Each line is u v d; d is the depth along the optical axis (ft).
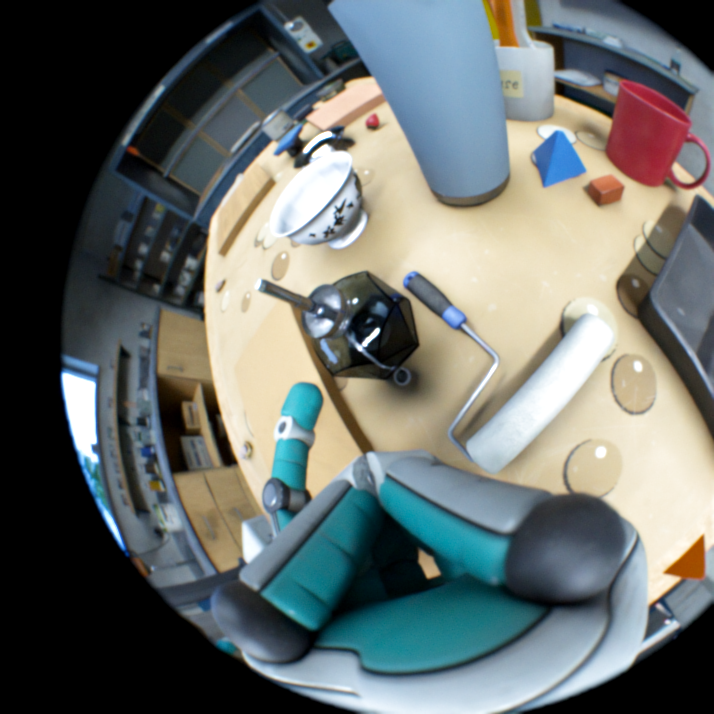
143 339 2.889
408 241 0.654
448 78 0.230
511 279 0.550
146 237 2.717
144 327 2.335
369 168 0.799
